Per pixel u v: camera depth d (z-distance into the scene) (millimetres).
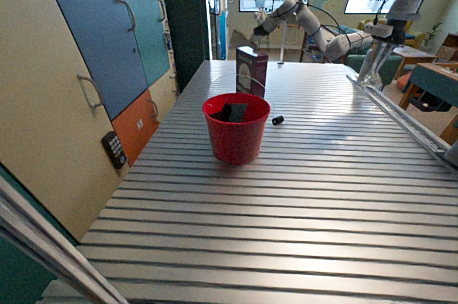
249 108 809
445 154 766
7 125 468
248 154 722
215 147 727
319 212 596
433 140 882
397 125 1000
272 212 594
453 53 4677
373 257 496
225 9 2788
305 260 488
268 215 588
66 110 607
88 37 676
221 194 654
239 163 740
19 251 508
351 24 5764
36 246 191
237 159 725
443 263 491
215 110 788
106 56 761
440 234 548
